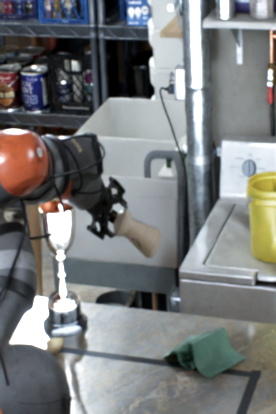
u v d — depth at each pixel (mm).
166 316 3435
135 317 3441
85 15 6257
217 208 3999
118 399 3042
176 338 3313
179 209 4393
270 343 3255
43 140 2612
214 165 4280
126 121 5393
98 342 3320
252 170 4006
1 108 6582
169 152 4465
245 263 3600
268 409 2957
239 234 3796
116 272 4646
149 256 3101
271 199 3518
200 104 4090
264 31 4069
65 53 6512
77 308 3382
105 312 3481
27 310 2400
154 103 5325
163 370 3160
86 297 5704
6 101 6556
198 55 4040
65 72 6426
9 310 2328
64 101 6497
